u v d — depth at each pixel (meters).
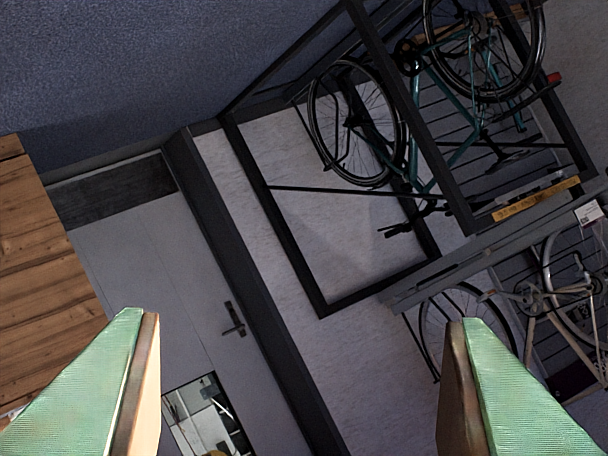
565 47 7.582
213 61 5.679
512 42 5.720
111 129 5.956
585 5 7.375
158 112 6.072
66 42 4.518
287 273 6.619
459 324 0.158
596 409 7.353
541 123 7.911
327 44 6.385
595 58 7.441
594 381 7.337
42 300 5.054
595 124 7.595
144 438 0.146
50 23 4.263
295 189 6.430
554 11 7.559
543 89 5.494
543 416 0.137
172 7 4.707
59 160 6.040
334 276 6.759
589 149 7.690
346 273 6.804
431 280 6.511
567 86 7.664
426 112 7.439
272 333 6.539
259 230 6.624
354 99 7.151
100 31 4.579
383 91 6.329
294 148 6.917
